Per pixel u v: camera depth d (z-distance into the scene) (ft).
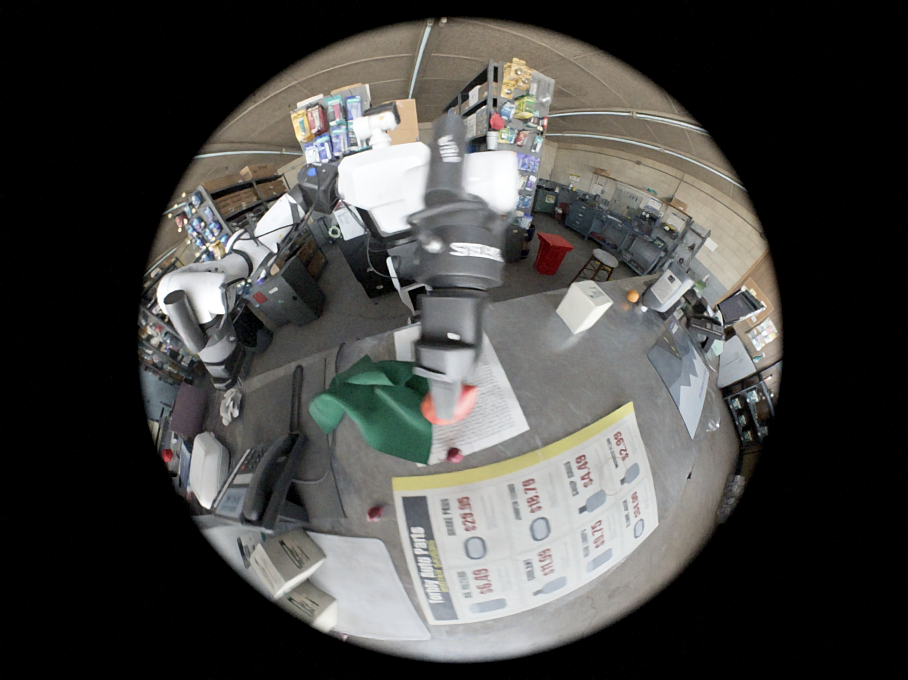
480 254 0.376
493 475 0.687
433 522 0.535
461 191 0.284
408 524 0.520
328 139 1.408
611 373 0.968
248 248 0.542
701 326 0.969
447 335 0.413
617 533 0.327
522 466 0.702
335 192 0.913
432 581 0.307
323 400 0.745
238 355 0.531
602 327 1.217
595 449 0.687
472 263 0.375
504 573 0.331
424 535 0.486
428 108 4.005
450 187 0.265
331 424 0.793
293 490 0.510
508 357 1.088
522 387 0.968
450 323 0.405
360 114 1.309
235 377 0.479
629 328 1.208
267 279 3.659
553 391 0.939
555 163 10.205
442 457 0.755
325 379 1.001
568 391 0.929
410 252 1.737
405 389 0.914
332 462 0.687
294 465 0.504
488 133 2.518
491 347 1.131
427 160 0.259
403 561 0.386
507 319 1.272
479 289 0.469
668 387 0.806
